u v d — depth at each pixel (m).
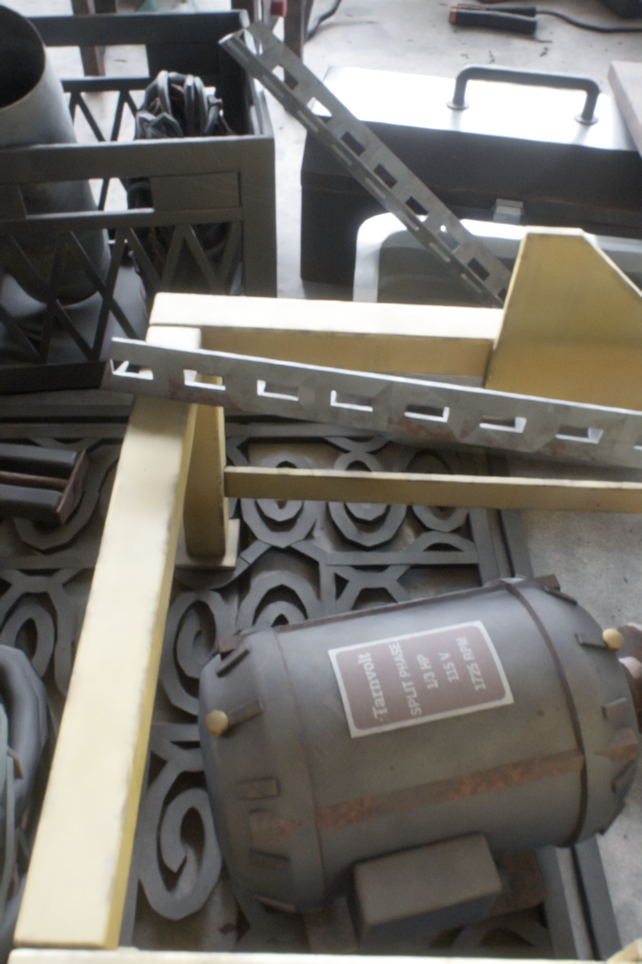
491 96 0.884
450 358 0.529
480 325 0.526
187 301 0.526
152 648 0.373
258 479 0.622
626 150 0.819
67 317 0.754
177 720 0.608
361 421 0.460
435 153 0.837
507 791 0.425
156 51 0.826
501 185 0.830
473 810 0.423
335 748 0.413
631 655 0.518
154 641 0.378
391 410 0.450
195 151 0.653
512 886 0.525
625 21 1.449
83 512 0.715
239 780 0.412
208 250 0.773
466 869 0.415
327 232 0.897
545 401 0.430
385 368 0.535
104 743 0.341
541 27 1.423
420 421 0.453
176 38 0.819
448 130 0.836
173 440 0.450
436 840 0.425
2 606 0.654
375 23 1.415
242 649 0.449
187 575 0.677
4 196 0.659
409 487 0.627
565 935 0.514
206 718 0.422
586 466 0.779
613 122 0.855
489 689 0.431
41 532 0.713
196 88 0.744
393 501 0.639
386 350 0.524
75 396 0.820
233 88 0.862
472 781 0.417
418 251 0.894
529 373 0.528
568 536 0.726
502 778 0.421
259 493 0.634
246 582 0.690
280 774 0.405
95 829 0.319
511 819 0.431
